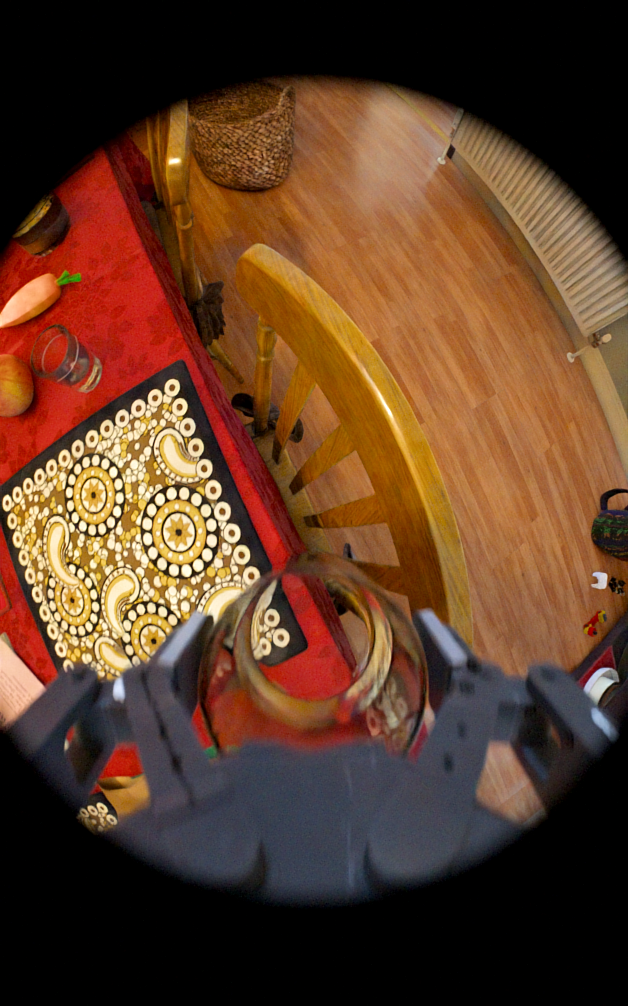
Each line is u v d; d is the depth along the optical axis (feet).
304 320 0.887
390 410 0.802
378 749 0.190
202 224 3.596
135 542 1.066
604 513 3.576
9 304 0.936
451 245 3.764
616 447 3.821
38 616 1.032
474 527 3.653
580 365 3.824
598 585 3.592
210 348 2.699
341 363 0.862
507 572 3.661
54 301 1.054
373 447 0.939
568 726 0.170
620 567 3.775
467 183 3.834
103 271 1.098
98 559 1.056
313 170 3.702
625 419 3.489
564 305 3.636
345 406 0.974
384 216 3.726
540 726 0.218
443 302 3.722
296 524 2.110
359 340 0.815
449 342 3.707
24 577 1.031
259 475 1.508
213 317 2.144
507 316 3.771
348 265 3.672
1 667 0.997
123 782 1.026
